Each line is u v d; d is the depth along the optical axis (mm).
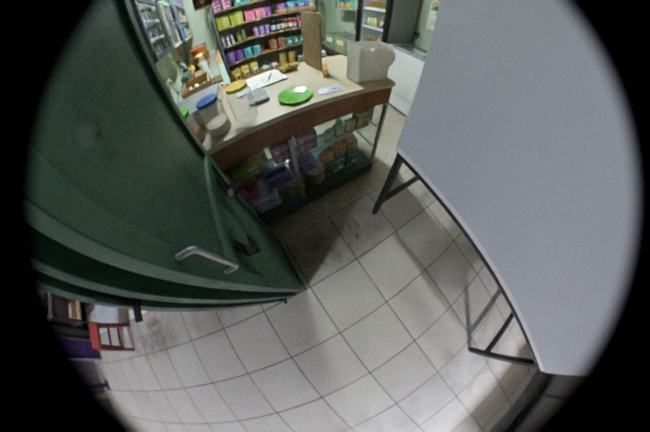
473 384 669
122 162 113
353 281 1214
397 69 1768
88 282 53
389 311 1098
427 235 1375
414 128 659
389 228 1411
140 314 119
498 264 502
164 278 137
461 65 345
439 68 414
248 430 511
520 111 263
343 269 1258
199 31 1574
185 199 259
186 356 796
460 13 235
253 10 1707
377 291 1174
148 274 114
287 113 725
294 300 1141
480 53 273
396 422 599
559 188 223
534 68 168
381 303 1130
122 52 91
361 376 854
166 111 265
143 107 172
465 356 836
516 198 371
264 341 973
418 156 718
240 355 894
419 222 1433
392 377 834
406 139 733
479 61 291
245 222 641
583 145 126
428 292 1149
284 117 733
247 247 449
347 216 1462
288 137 876
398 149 823
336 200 1532
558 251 244
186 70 1174
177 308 231
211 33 1732
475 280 1155
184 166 301
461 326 978
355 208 1497
